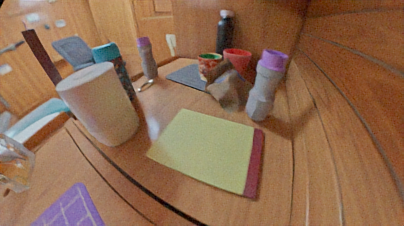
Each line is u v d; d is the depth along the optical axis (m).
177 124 0.268
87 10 1.110
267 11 0.359
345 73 0.119
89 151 0.229
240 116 0.303
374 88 0.072
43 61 0.117
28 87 0.787
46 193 0.138
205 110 0.318
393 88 0.052
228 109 0.318
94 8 1.029
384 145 0.054
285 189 0.172
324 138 0.142
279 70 0.189
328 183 0.104
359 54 0.098
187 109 0.319
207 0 0.411
